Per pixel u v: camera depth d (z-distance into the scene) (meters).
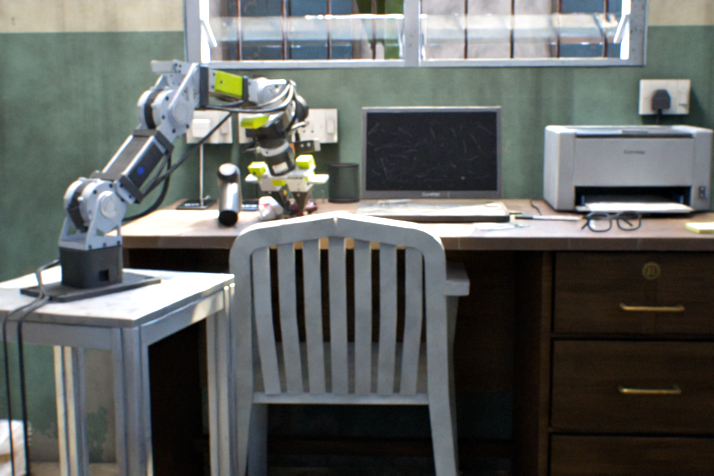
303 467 2.767
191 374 2.578
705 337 1.981
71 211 1.676
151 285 1.743
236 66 2.644
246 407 2.030
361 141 2.379
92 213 1.671
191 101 1.818
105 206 1.679
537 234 1.962
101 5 2.613
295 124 2.061
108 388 2.774
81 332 1.533
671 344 1.968
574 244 1.938
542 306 1.992
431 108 2.380
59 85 2.652
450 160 2.356
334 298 1.957
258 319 1.978
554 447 2.016
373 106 2.605
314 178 2.062
